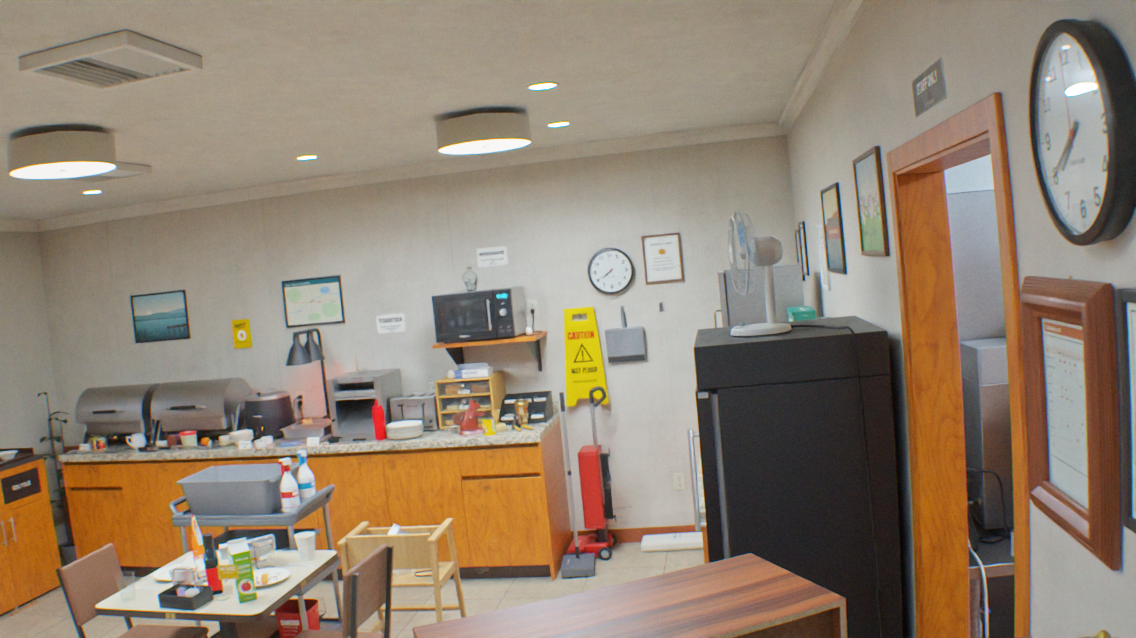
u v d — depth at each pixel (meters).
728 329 3.168
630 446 5.939
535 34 2.967
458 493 5.451
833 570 2.657
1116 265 1.088
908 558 2.700
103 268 6.570
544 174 5.943
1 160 3.932
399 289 6.157
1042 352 1.361
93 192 5.469
